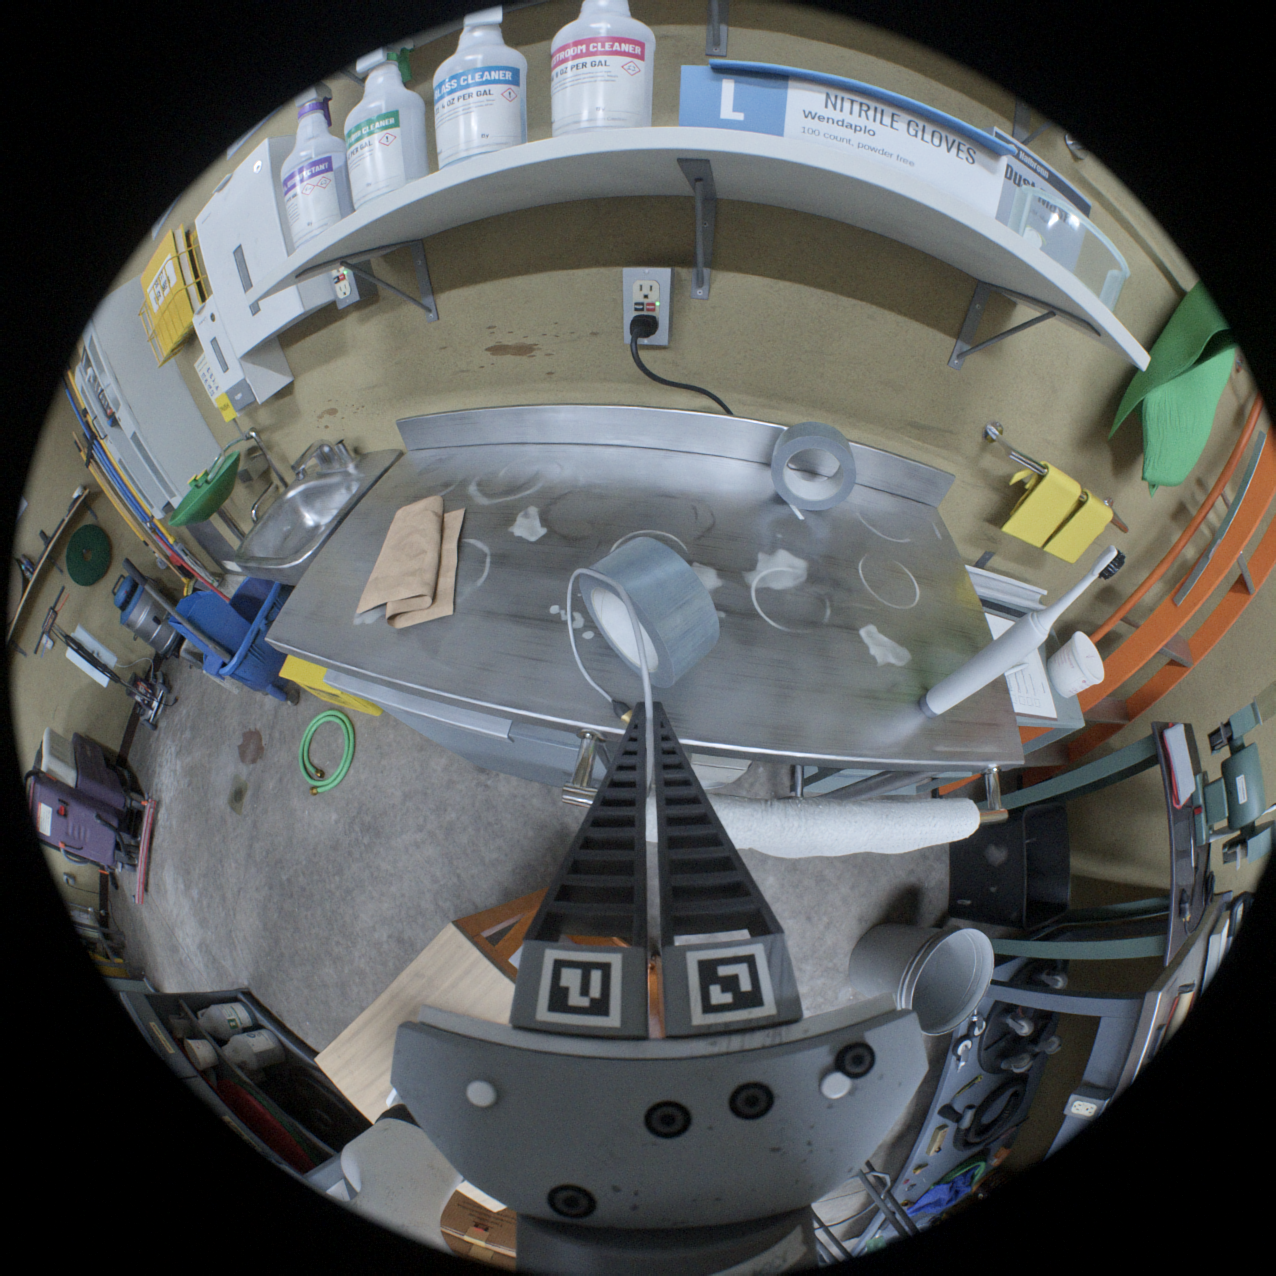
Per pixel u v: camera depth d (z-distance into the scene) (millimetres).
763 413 495
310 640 329
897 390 401
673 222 268
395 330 387
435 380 483
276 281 120
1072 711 437
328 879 797
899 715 304
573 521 430
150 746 804
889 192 91
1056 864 570
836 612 367
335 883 796
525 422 506
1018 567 593
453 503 456
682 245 296
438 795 1026
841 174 91
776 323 370
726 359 432
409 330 392
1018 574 608
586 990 55
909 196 86
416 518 407
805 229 245
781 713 306
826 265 281
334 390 469
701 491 469
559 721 299
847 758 284
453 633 341
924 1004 519
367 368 442
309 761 1012
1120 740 611
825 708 308
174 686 1065
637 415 482
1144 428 147
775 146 84
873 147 64
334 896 769
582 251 309
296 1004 460
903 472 465
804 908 875
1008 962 515
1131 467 269
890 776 483
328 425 542
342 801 963
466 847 946
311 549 447
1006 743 281
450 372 471
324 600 362
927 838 248
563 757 561
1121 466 284
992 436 385
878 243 230
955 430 417
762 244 277
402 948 727
